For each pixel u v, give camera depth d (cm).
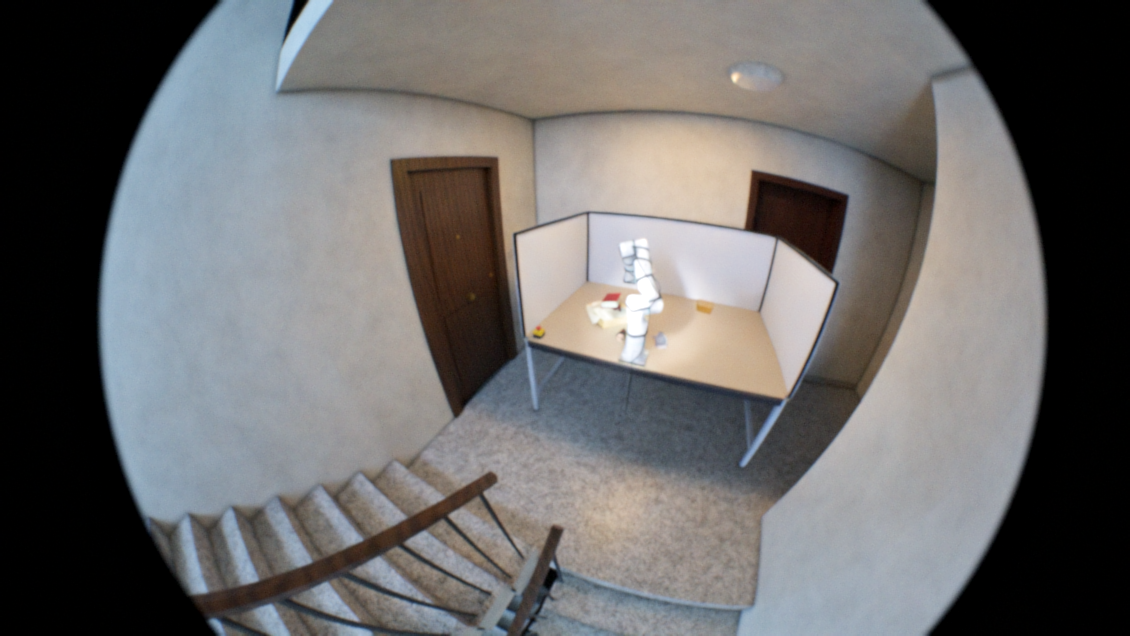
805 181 172.1
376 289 140.4
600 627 97.8
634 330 163.8
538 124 246.7
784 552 85.8
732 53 74.3
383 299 146.5
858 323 194.8
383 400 154.1
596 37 81.3
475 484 68.8
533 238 187.9
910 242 130.8
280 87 44.7
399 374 165.9
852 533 48.0
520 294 183.9
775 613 58.8
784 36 46.1
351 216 113.9
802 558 69.2
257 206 62.2
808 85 74.9
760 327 209.5
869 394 71.2
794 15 31.7
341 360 122.8
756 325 212.7
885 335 176.2
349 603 46.7
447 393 213.0
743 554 111.9
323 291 107.4
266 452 73.0
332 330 115.7
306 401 100.9
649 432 213.9
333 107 79.2
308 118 69.5
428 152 149.3
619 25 69.7
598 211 269.4
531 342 196.9
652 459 190.0
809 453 167.1
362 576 66.0
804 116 118.3
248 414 66.2
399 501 134.8
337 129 87.4
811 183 169.4
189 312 36.2
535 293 206.2
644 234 255.4
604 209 266.0
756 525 127.4
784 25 39.7
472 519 132.9
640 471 181.3
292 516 73.0
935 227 34.6
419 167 145.4
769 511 124.2
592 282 300.9
